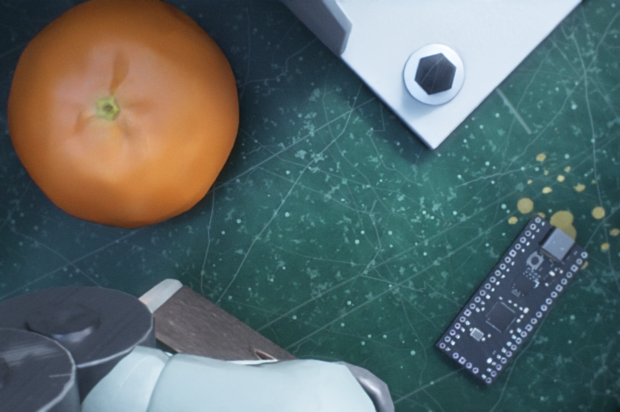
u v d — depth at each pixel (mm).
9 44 324
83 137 274
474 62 318
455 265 326
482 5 317
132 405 88
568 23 323
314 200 325
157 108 274
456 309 326
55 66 274
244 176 325
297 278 326
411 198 325
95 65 272
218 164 293
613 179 325
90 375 89
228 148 295
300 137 325
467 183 325
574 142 325
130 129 275
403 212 325
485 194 325
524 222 325
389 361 327
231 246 326
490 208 325
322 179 325
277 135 325
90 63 272
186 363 90
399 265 326
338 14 259
